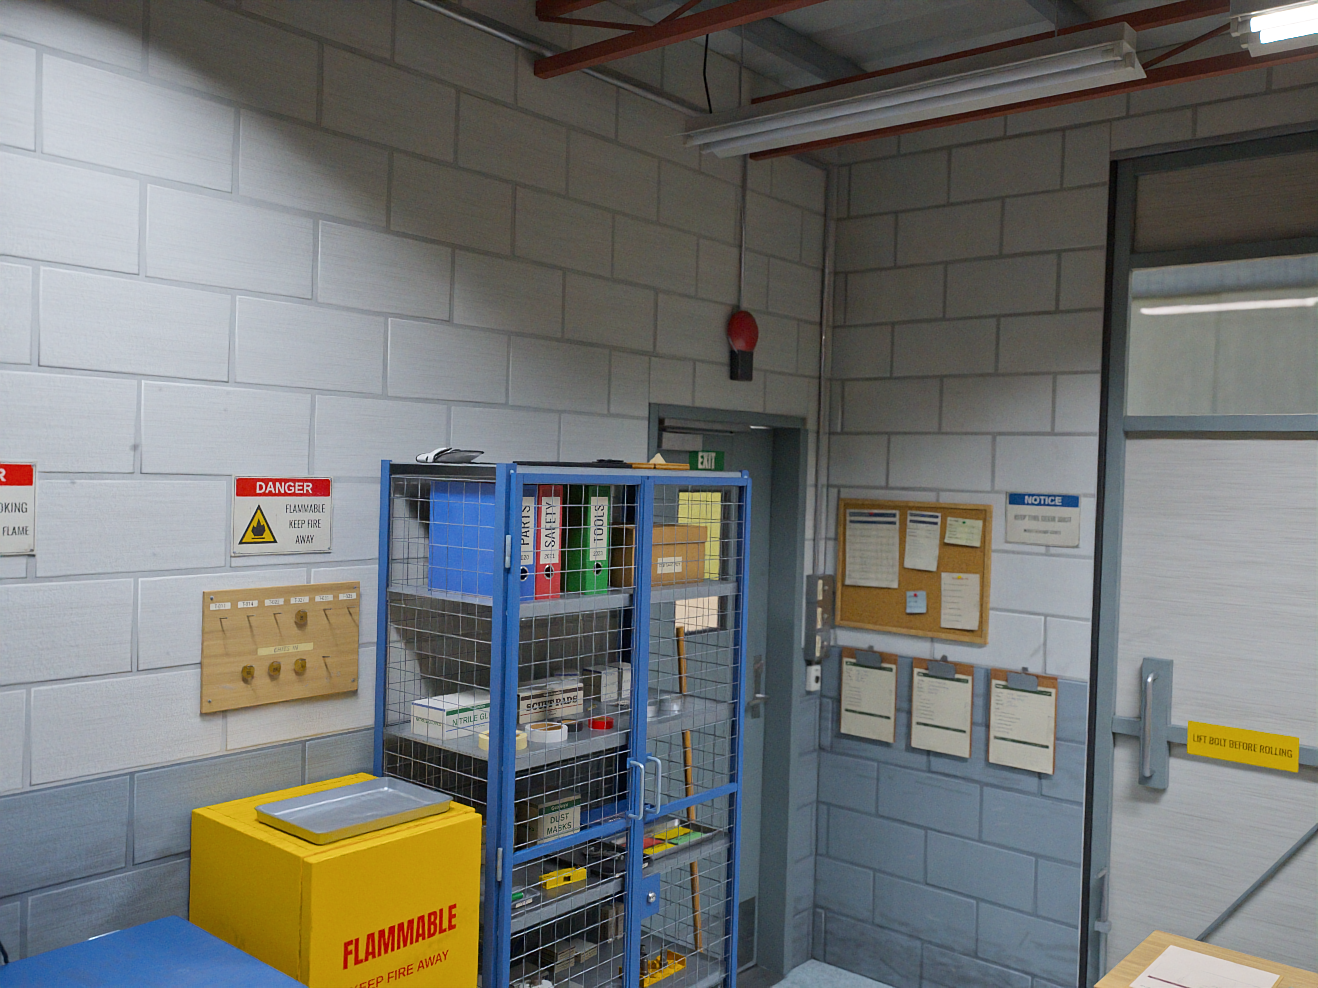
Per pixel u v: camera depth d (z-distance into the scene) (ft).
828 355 14.168
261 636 8.341
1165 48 11.706
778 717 13.913
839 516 14.080
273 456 8.414
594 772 11.098
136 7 7.541
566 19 10.028
